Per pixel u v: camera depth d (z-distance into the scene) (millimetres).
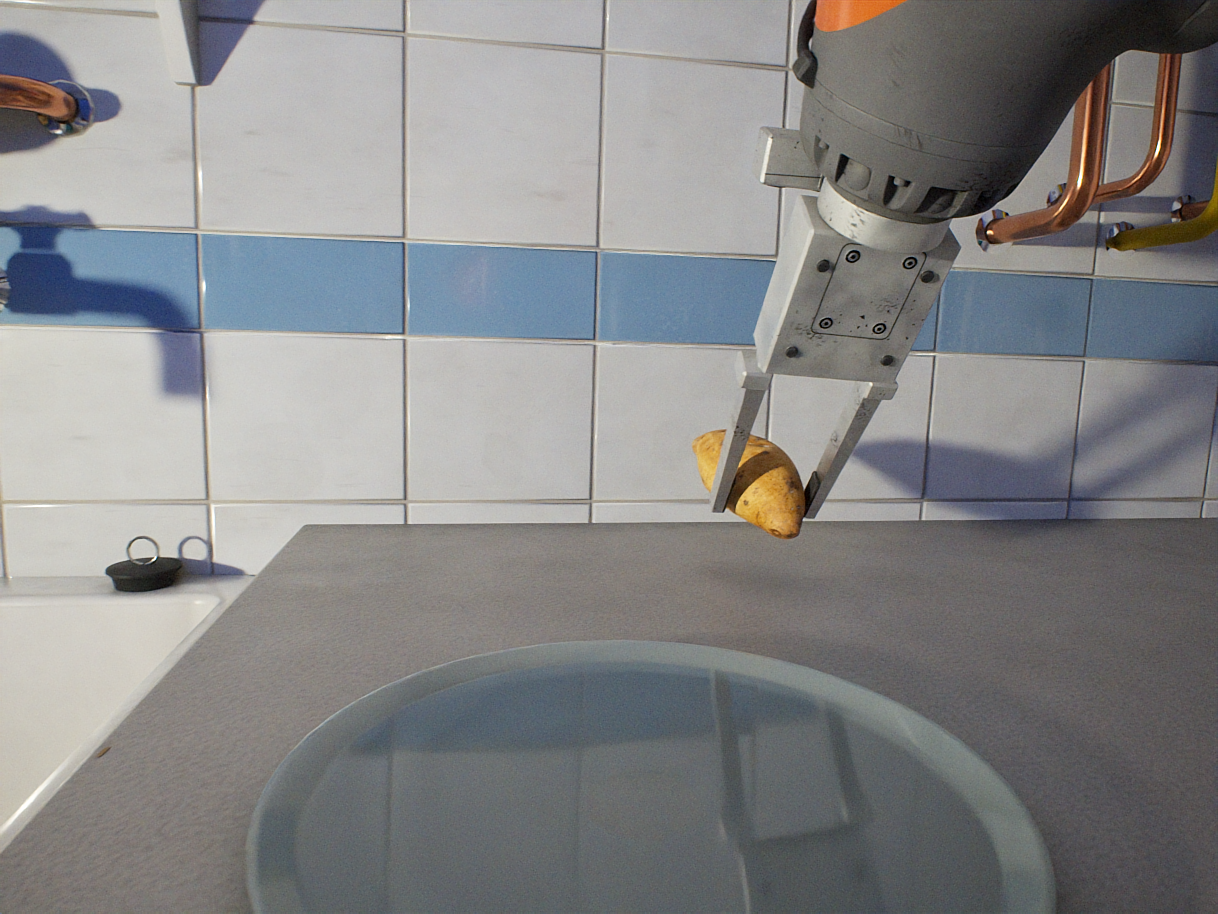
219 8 580
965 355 723
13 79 527
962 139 290
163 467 621
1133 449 760
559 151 635
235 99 591
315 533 615
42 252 585
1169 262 737
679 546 611
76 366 600
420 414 647
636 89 637
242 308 613
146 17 574
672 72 640
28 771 582
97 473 613
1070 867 238
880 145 302
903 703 349
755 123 656
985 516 744
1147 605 497
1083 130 587
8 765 579
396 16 601
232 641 395
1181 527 734
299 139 602
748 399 441
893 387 434
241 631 408
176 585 605
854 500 722
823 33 304
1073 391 740
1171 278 740
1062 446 747
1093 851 246
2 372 592
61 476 609
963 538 665
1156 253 734
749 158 660
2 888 213
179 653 477
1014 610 480
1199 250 741
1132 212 724
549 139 632
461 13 608
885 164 306
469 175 626
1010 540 663
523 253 642
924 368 712
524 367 655
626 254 655
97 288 595
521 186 634
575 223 645
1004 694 360
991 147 292
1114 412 751
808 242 360
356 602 459
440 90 614
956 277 705
